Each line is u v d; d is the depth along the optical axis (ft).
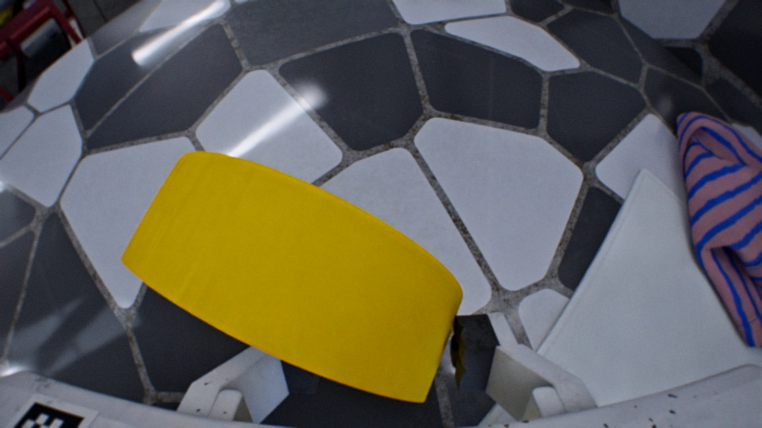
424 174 0.661
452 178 0.659
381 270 0.244
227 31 0.839
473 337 0.292
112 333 0.519
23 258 0.563
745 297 0.513
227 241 0.218
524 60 0.803
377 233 0.247
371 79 0.756
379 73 0.765
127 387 0.482
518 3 0.914
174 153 0.675
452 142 0.691
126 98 0.746
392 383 0.245
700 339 0.519
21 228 0.593
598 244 0.611
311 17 0.855
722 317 0.534
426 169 0.665
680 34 0.818
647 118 0.750
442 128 0.705
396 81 0.755
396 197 0.640
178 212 0.235
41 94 0.777
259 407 0.261
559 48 0.834
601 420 0.165
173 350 0.517
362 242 0.241
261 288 0.211
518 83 0.767
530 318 0.556
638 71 0.825
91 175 0.653
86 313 0.529
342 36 0.819
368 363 0.230
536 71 0.789
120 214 0.615
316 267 0.225
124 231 0.601
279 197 0.233
